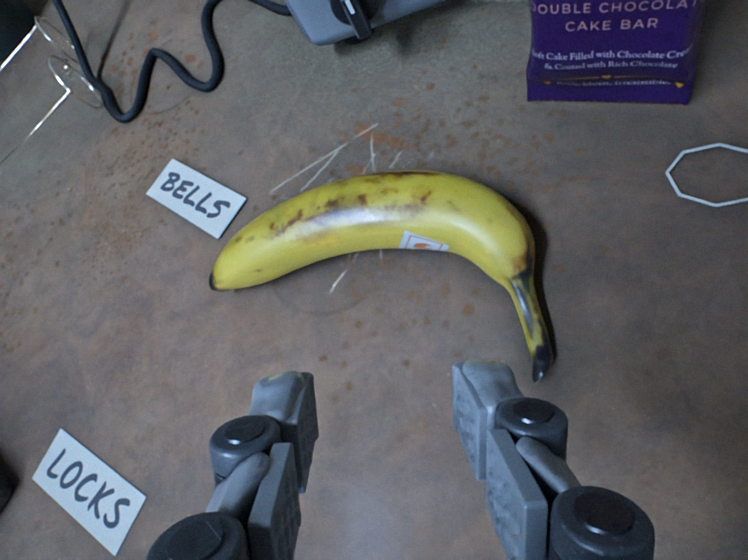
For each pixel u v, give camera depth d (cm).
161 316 30.9
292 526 8.2
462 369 11.2
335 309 26.7
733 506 17.9
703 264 21.2
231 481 8.0
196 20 41.9
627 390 20.4
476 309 23.9
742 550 17.3
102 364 31.2
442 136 28.5
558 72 23.5
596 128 25.2
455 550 20.5
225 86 37.2
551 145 25.8
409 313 25.1
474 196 22.5
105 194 37.5
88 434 29.5
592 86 24.6
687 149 23.2
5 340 35.3
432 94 29.9
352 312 26.3
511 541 7.6
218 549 6.4
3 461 31.1
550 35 21.6
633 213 23.0
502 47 29.3
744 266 20.6
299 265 26.7
